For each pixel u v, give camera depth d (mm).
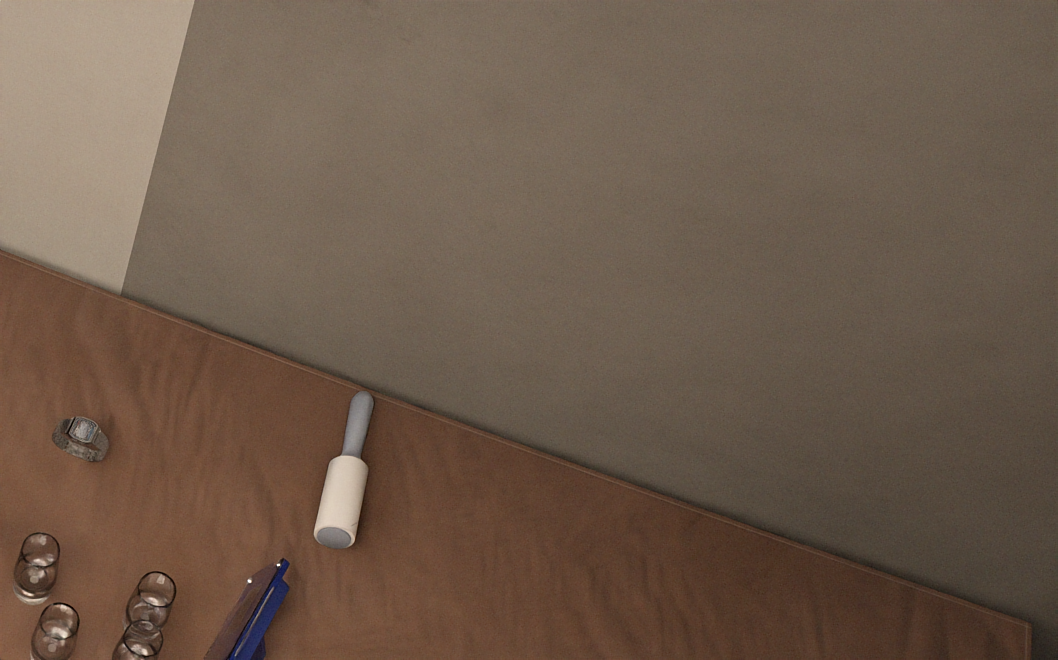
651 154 1240
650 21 1136
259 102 1335
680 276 1347
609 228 1325
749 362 1415
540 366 1519
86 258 1628
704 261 1323
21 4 1338
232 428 1508
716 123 1195
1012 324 1279
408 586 1442
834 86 1135
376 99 1286
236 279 1566
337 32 1239
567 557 1484
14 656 1345
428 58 1230
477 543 1478
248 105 1343
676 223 1295
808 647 1469
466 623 1430
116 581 1399
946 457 1443
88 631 1368
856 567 1524
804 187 1222
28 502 1430
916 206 1205
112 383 1516
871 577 1520
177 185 1470
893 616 1500
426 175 1342
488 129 1273
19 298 1554
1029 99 1099
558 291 1415
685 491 1622
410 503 1492
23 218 1607
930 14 1066
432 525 1482
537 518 1503
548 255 1378
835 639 1478
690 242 1309
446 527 1483
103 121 1429
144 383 1521
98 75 1378
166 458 1478
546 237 1359
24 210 1594
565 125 1243
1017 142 1131
